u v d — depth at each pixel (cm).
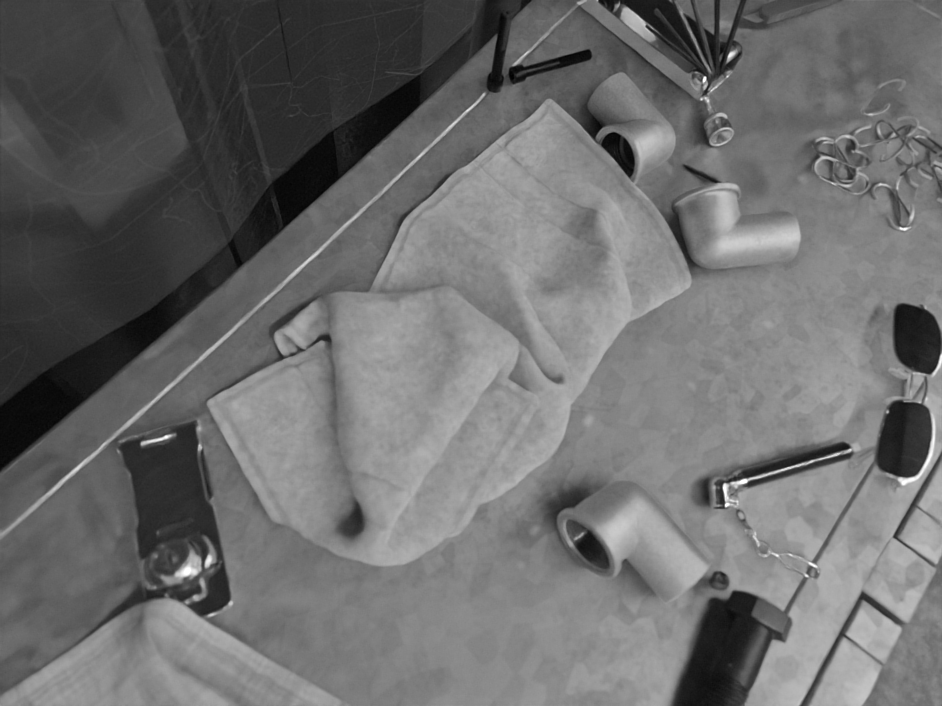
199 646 41.0
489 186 54.2
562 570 44.9
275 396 46.4
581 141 55.3
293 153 62.6
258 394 46.5
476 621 43.4
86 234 44.4
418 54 61.6
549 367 47.2
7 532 43.0
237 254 58.2
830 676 44.6
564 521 44.0
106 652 40.7
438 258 50.7
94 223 44.0
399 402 44.9
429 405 44.8
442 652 42.6
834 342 52.5
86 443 45.0
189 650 40.9
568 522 44.2
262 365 47.8
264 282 49.9
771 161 57.9
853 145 59.1
